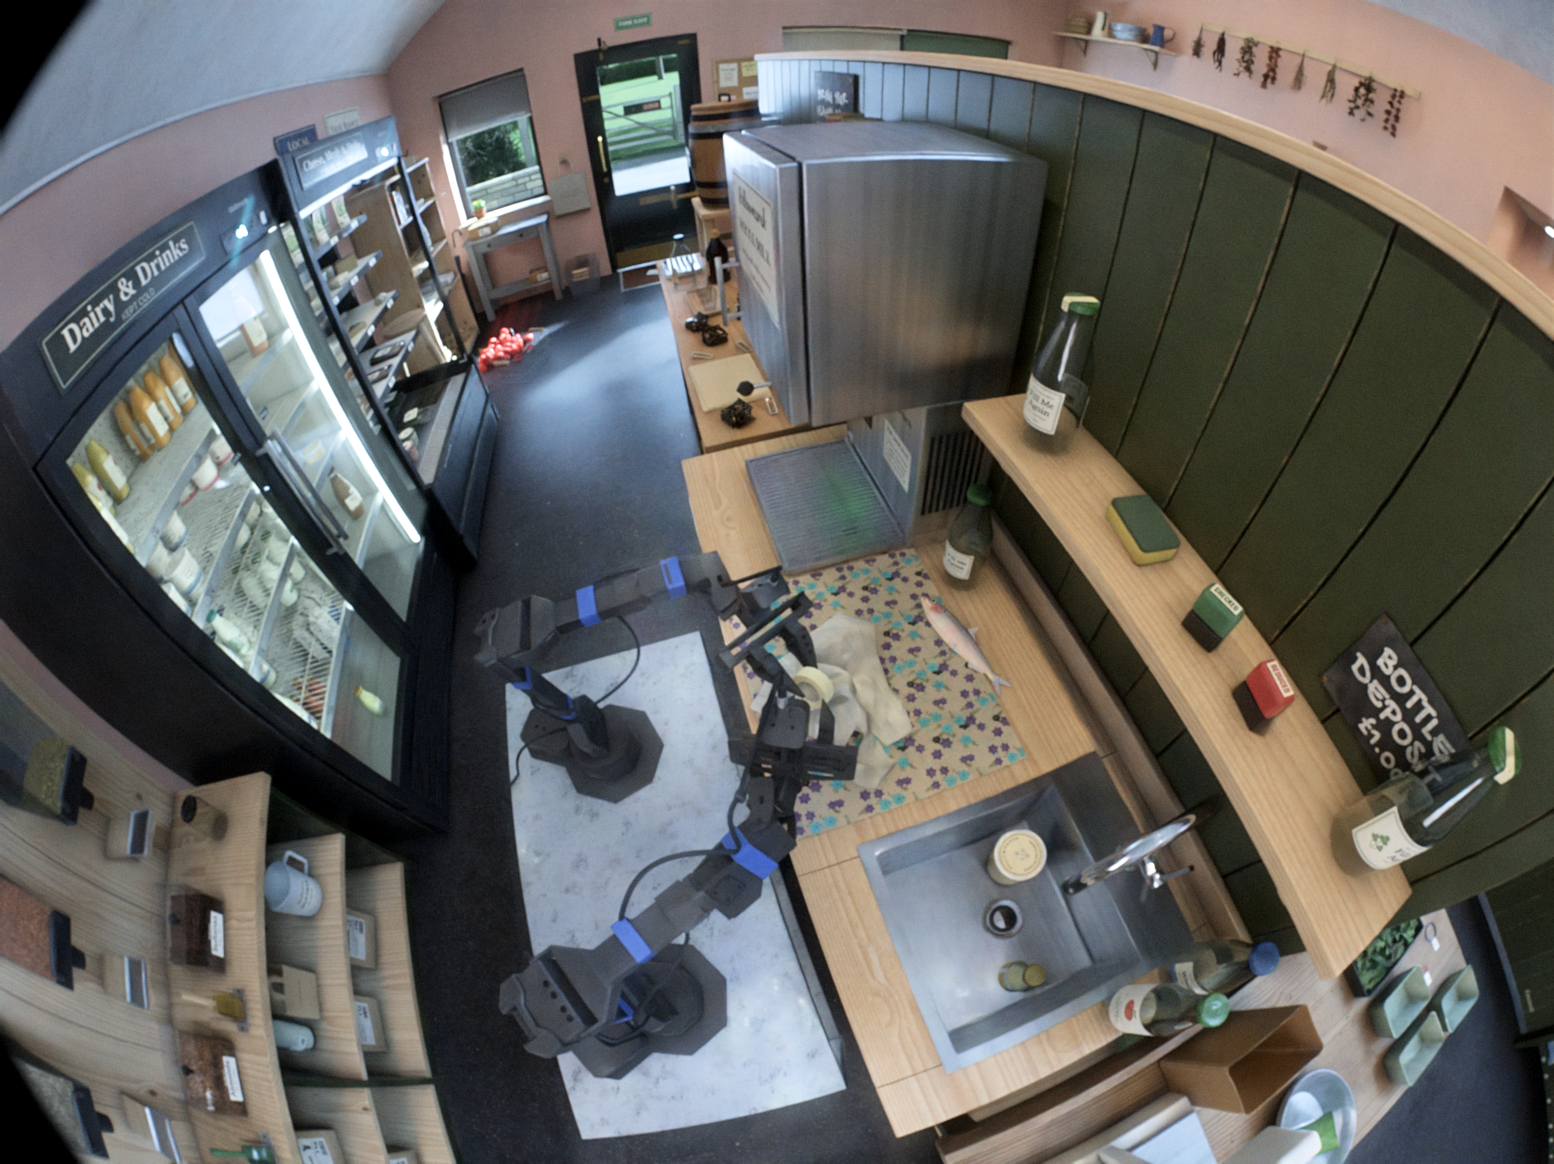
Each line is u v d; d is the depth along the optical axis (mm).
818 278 729
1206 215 500
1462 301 257
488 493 2736
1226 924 707
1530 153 807
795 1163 1082
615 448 2926
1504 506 274
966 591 1192
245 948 666
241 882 762
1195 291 566
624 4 2745
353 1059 814
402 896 1407
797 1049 760
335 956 990
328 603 1770
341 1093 732
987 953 894
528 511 2640
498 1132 1028
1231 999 647
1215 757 532
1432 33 899
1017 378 1011
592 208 4063
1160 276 609
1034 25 3613
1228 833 723
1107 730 982
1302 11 1639
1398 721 421
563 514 2620
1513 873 255
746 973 842
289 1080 547
